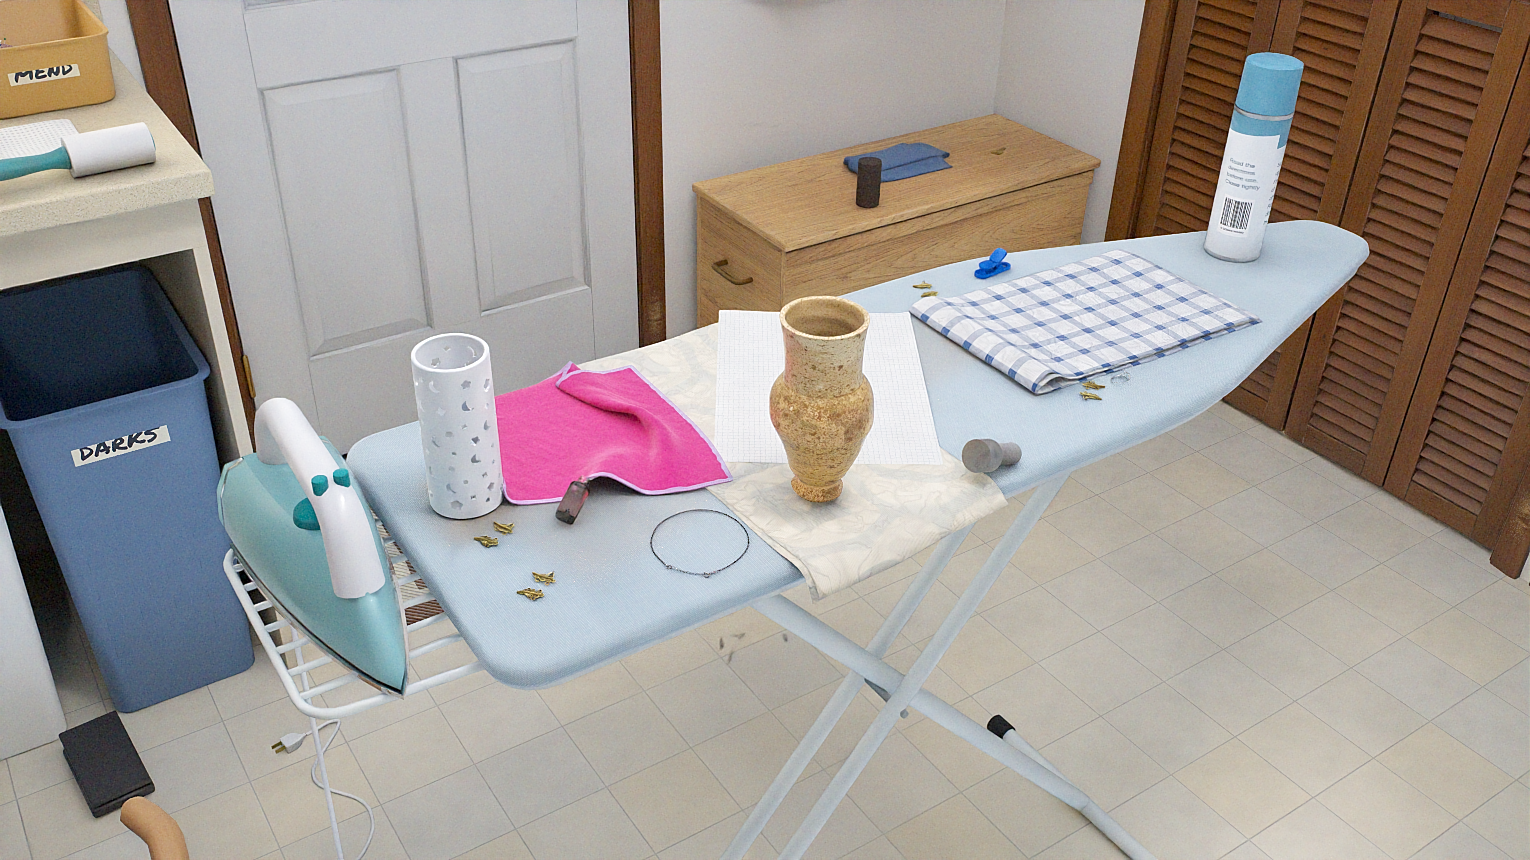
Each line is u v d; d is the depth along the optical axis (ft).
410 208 8.660
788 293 9.025
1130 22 9.698
